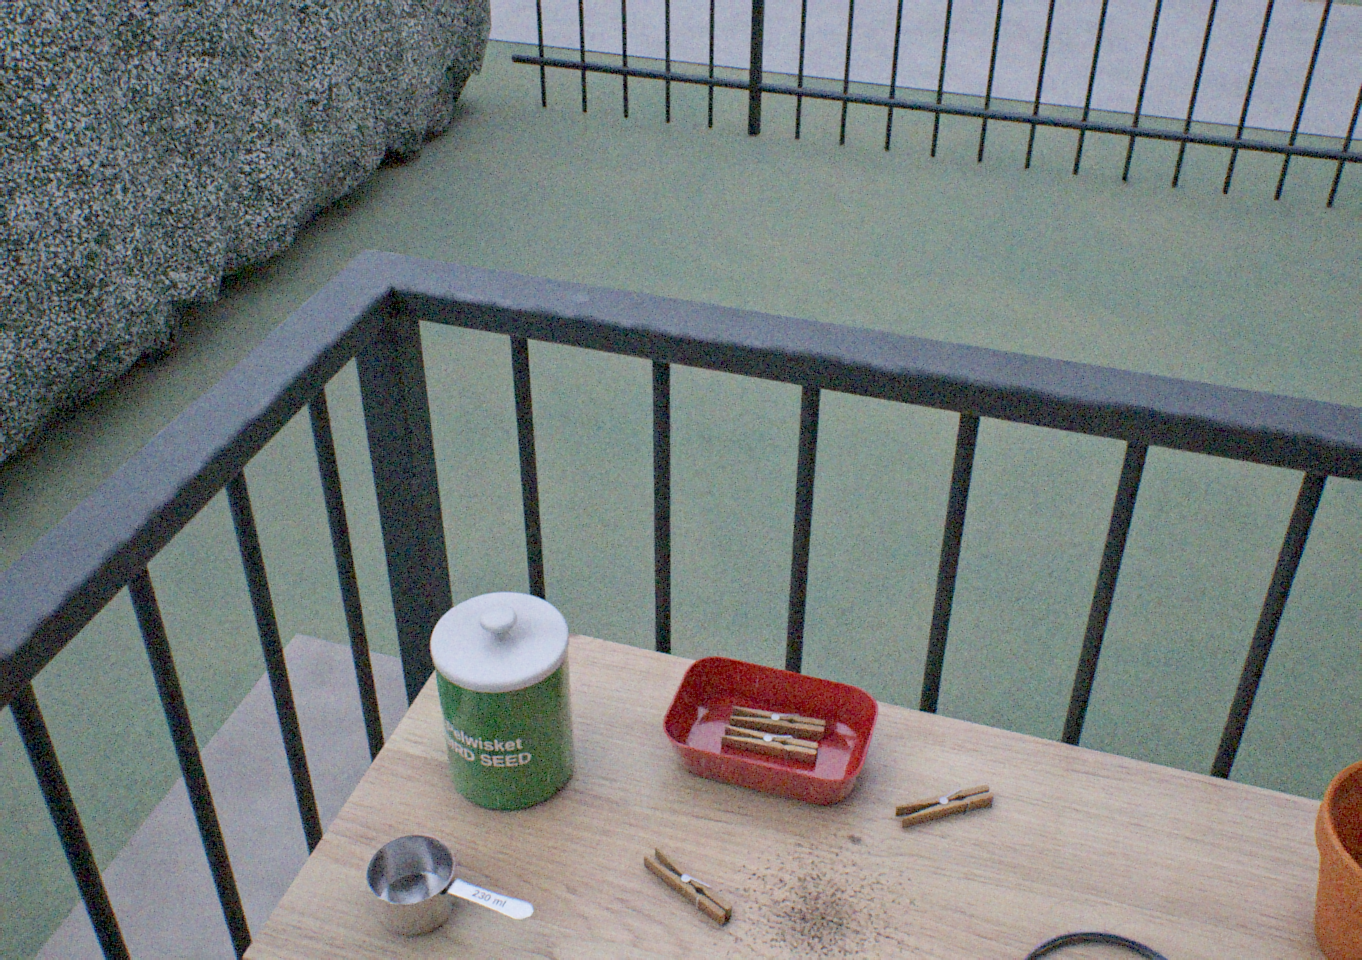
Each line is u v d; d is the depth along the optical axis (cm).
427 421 116.8
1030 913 95.8
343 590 112.7
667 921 95.2
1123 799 104.0
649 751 107.7
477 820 102.2
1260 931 94.7
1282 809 103.3
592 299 103.6
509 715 97.3
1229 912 96.0
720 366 100.3
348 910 95.9
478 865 98.9
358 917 95.4
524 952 93.2
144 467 86.2
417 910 92.5
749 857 99.6
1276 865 99.2
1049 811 103.1
